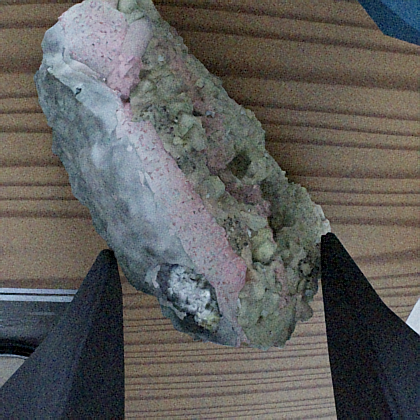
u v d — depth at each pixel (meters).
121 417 0.125
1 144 0.142
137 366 0.217
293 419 0.266
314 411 0.263
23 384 0.094
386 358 0.093
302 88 0.142
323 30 0.132
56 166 0.149
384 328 0.100
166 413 0.246
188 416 0.250
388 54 0.138
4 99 0.134
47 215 0.160
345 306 0.110
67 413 0.091
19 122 0.139
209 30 0.129
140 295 0.188
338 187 0.167
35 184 0.152
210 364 0.222
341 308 0.113
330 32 0.133
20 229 0.163
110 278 0.126
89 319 0.110
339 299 0.114
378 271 0.196
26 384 0.094
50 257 0.172
